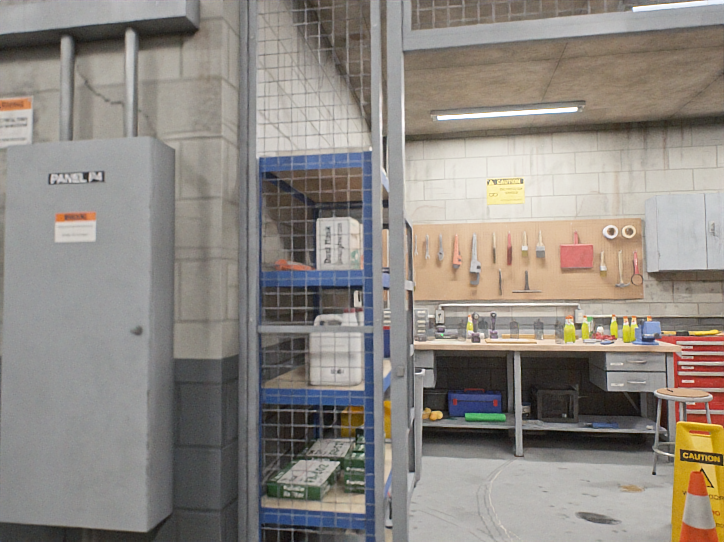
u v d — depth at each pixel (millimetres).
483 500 3397
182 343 1766
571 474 3875
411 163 5302
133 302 1639
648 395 4844
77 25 1773
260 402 1977
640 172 4942
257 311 1905
